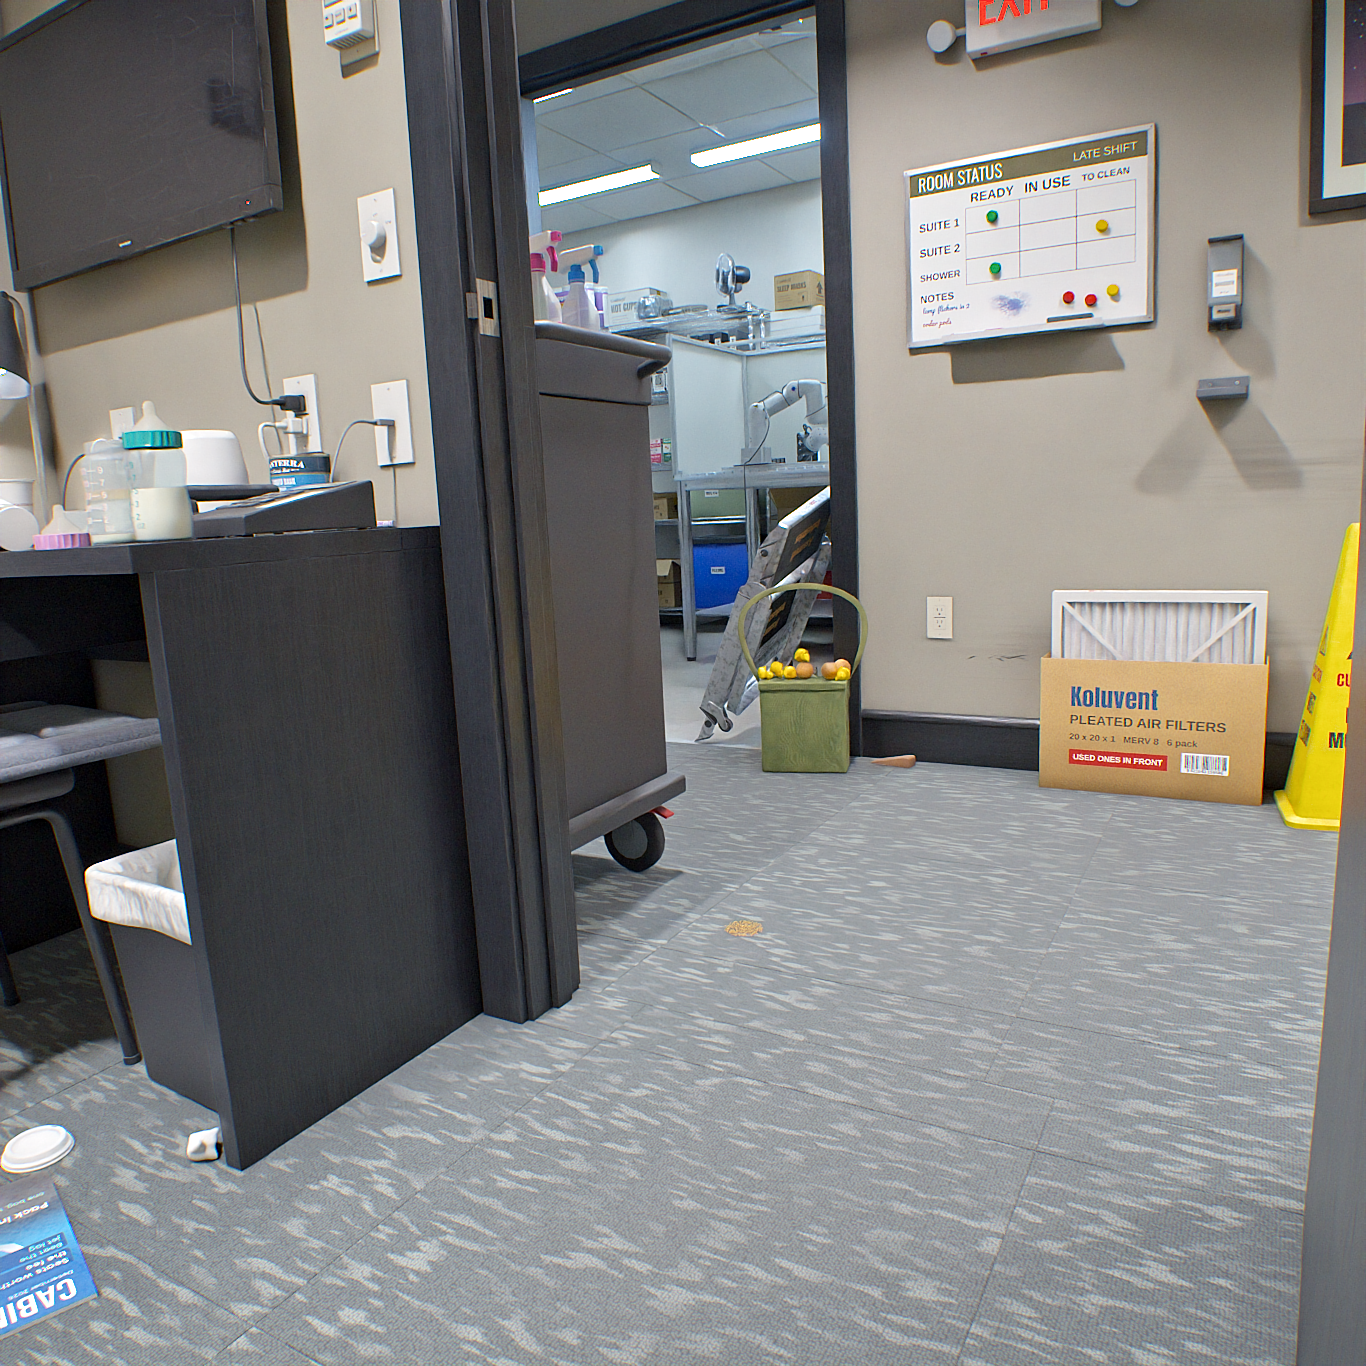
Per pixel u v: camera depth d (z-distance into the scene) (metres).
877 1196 1.107
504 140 1.367
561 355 1.736
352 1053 1.344
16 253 1.757
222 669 1.150
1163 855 2.090
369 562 1.333
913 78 2.626
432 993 1.473
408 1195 1.146
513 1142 1.239
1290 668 2.434
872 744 3.004
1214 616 2.436
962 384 2.708
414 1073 1.406
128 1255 1.059
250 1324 0.961
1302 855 2.042
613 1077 1.374
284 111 1.471
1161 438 2.489
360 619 1.325
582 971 1.702
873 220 2.747
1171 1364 0.860
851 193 2.763
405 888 1.417
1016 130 2.526
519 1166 1.191
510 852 1.488
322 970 1.295
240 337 1.492
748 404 5.570
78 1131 1.291
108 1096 1.373
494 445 1.401
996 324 2.626
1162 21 2.321
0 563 1.183
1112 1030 1.422
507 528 1.434
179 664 1.103
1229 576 2.467
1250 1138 1.162
